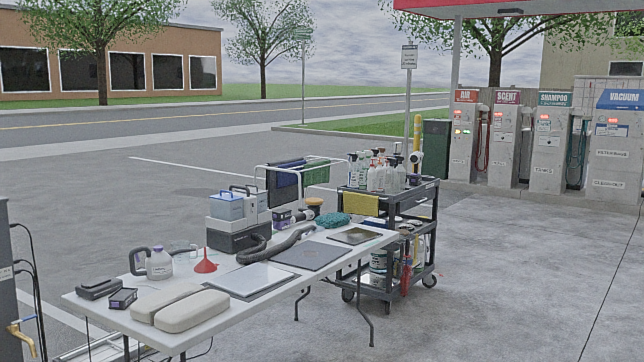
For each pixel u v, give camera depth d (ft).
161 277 8.296
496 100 25.217
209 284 8.149
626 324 12.383
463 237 18.928
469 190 26.450
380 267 13.822
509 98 24.854
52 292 13.689
